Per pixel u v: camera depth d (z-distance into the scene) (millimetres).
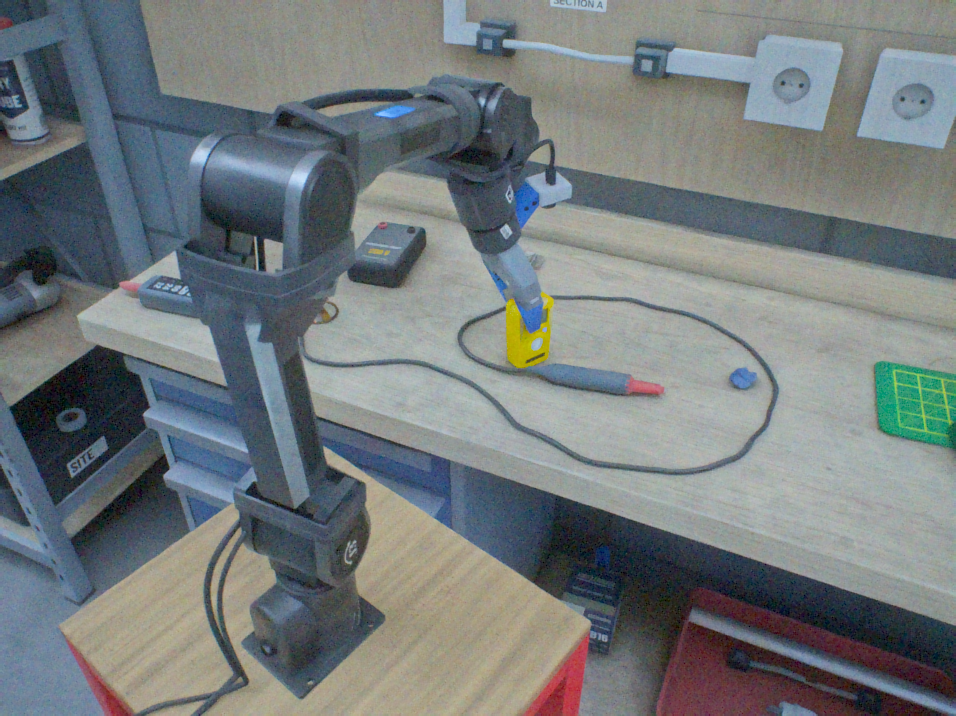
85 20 1345
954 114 812
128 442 1841
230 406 1061
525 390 904
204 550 778
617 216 1115
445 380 919
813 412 874
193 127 1376
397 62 1096
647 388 883
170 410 1107
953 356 956
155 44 1257
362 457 1001
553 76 1014
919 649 1338
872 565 710
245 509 607
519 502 1225
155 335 989
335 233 487
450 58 1060
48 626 1629
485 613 722
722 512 759
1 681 1533
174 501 1901
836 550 723
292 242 458
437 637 702
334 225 483
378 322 1012
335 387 908
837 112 898
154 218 1549
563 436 843
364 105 1157
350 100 595
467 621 715
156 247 1596
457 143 651
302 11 1114
